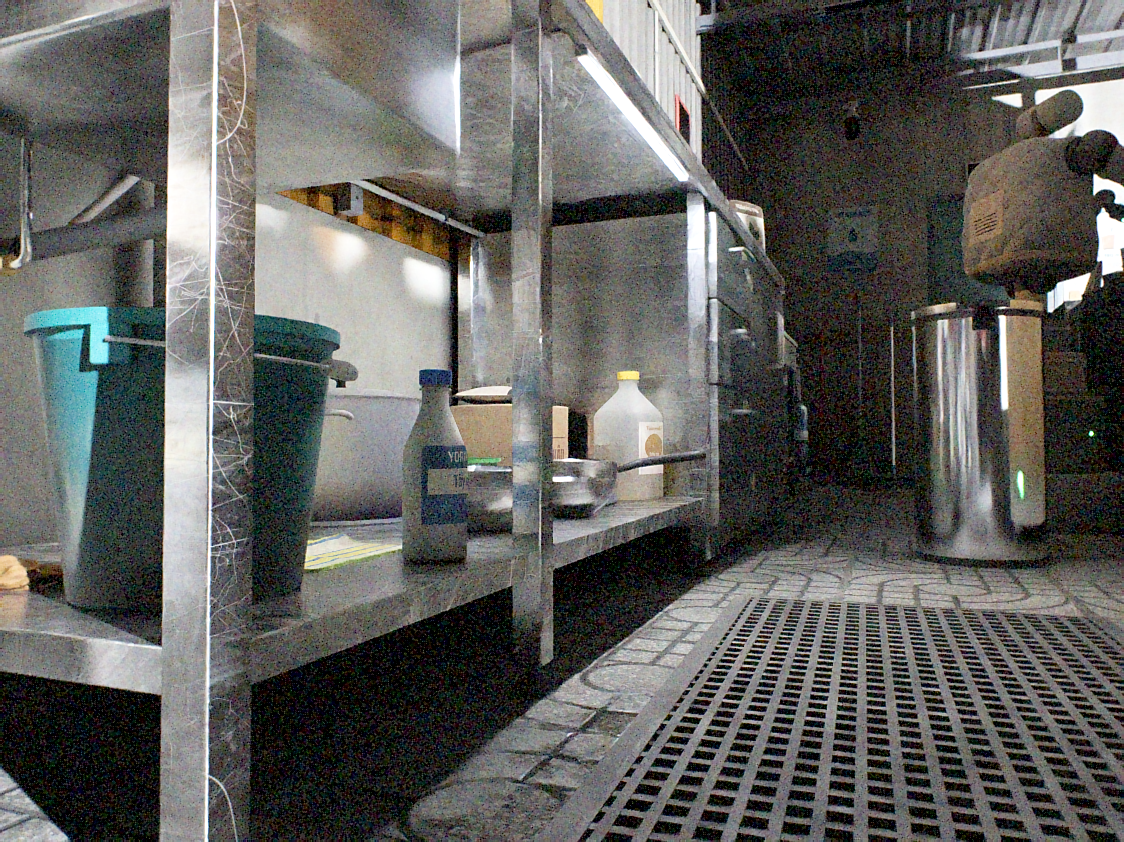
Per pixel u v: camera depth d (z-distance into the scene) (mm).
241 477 518
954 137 5945
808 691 943
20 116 815
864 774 709
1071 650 1121
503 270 2016
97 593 612
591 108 1350
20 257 942
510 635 1251
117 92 759
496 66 1197
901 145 6076
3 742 813
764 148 6446
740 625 1279
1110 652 1119
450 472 849
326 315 1606
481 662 1100
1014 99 5809
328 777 726
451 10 921
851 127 5685
